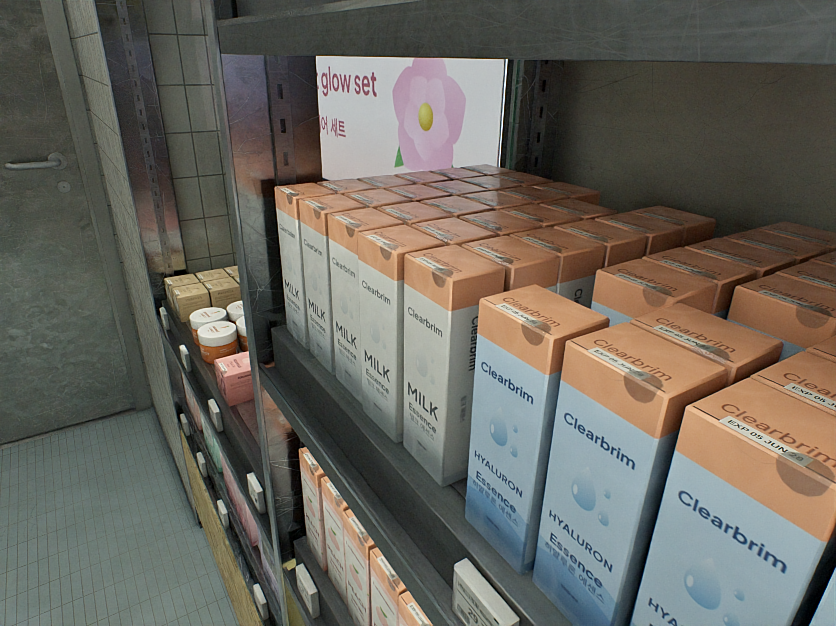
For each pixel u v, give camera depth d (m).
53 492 1.847
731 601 0.201
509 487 0.300
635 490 0.228
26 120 1.756
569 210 0.452
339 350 0.476
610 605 0.255
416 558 0.377
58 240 1.921
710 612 0.210
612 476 0.237
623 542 0.240
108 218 1.957
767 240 0.383
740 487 0.188
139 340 2.173
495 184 0.542
